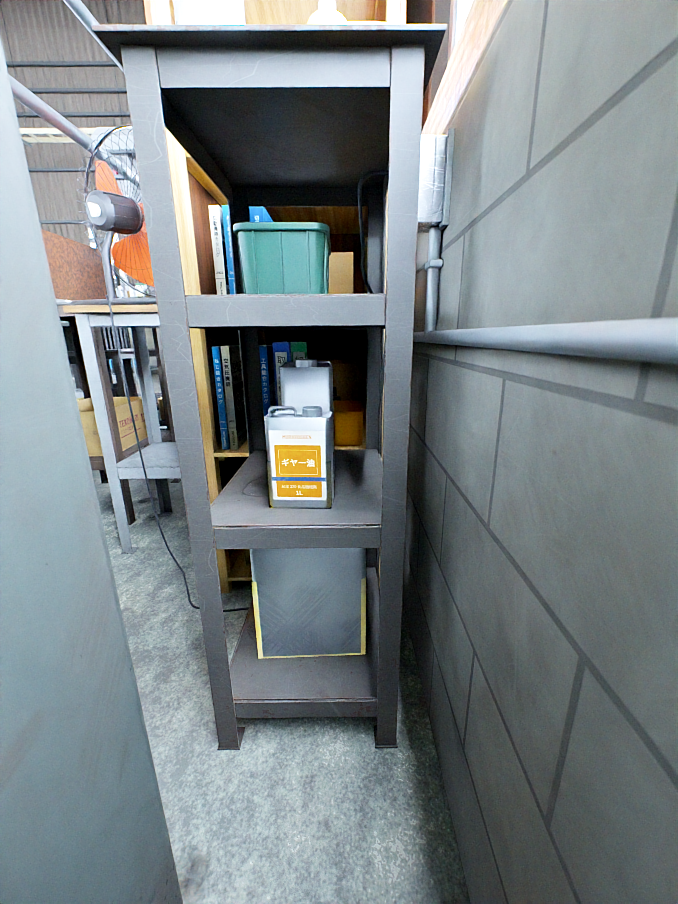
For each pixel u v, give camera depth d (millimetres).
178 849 648
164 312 555
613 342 228
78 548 342
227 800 716
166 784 742
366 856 638
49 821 306
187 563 1465
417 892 596
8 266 273
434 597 803
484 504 510
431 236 708
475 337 467
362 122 641
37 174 7868
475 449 543
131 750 423
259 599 829
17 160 281
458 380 621
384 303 557
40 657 298
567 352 284
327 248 775
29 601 288
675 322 190
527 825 395
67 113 7511
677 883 216
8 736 270
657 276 226
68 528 330
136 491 2151
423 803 709
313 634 862
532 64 371
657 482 227
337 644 873
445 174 651
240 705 776
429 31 450
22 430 284
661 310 223
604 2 269
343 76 480
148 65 472
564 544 324
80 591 344
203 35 454
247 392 1048
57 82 7450
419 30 449
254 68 477
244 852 643
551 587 345
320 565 812
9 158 274
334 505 739
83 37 7244
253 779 749
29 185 296
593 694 288
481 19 506
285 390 783
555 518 338
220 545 670
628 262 249
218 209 984
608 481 269
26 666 285
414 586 1037
